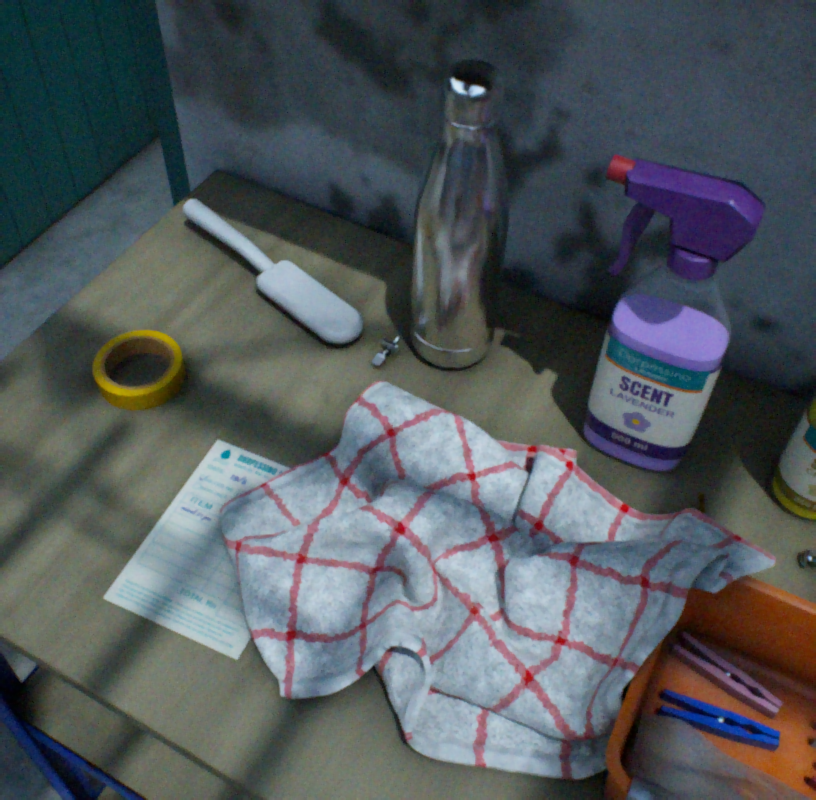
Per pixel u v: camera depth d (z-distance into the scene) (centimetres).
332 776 58.0
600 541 68.3
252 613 62.5
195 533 68.6
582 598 60.8
